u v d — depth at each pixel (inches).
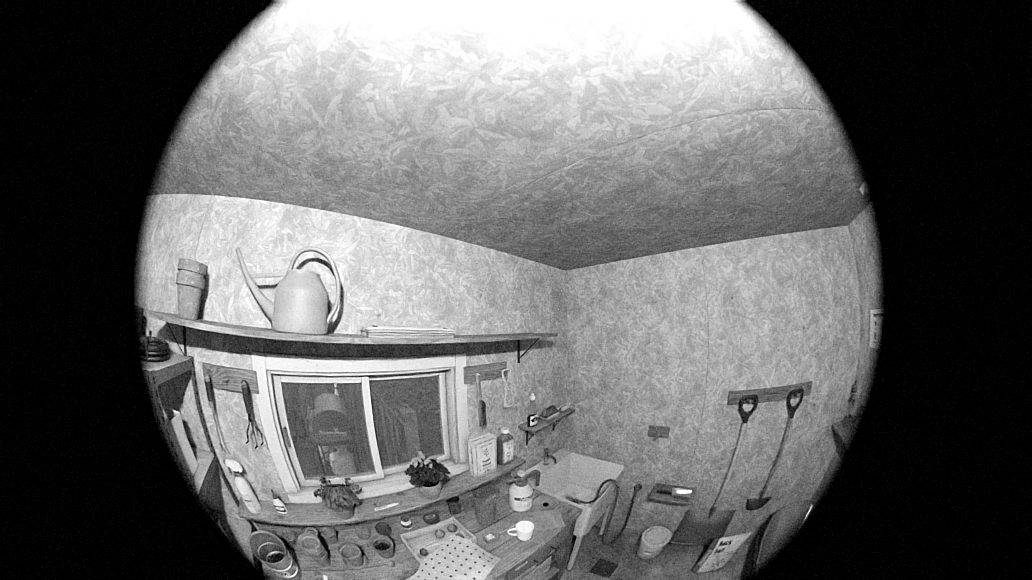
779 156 10.15
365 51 7.53
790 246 25.33
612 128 16.97
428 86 12.54
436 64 10.53
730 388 35.75
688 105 11.34
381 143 18.16
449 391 43.74
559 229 42.62
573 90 13.28
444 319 43.93
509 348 55.11
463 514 33.23
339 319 30.14
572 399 69.10
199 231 10.50
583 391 66.76
